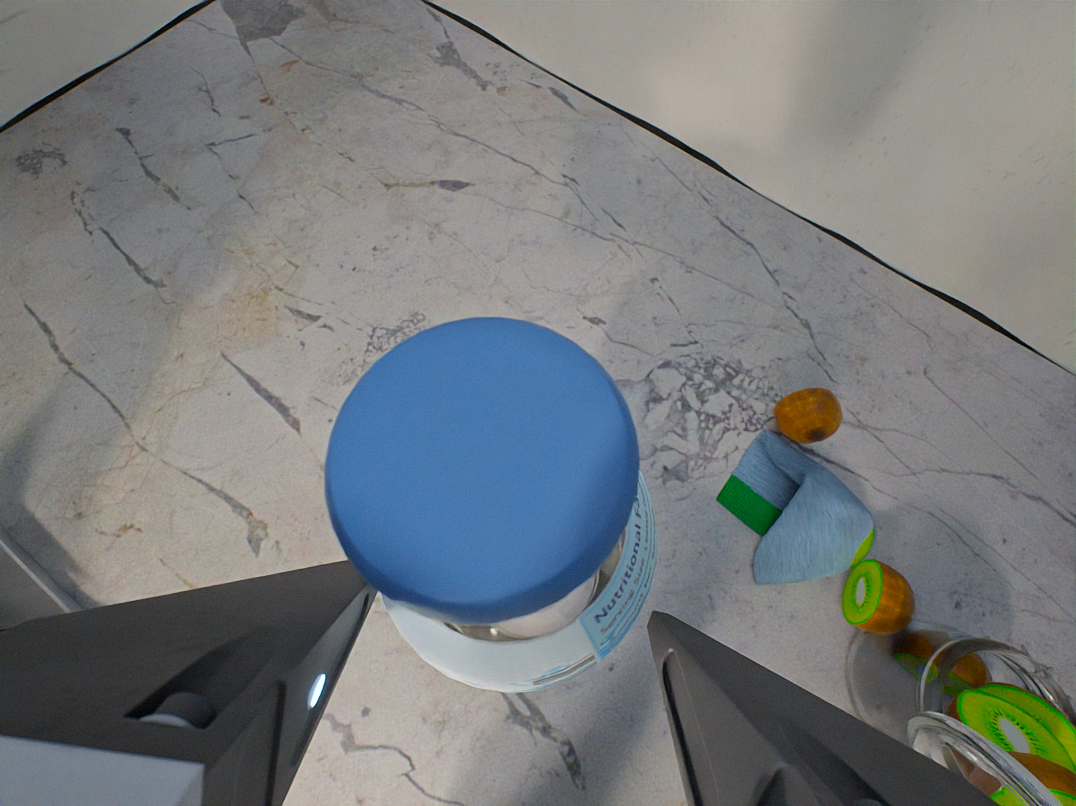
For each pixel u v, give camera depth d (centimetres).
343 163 51.4
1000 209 40.2
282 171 50.6
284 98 54.2
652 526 8.5
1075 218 38.0
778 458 41.5
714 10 42.3
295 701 5.8
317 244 47.7
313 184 50.3
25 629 5.0
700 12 43.2
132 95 53.2
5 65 48.7
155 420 40.9
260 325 44.4
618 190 52.1
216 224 47.9
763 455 42.3
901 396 45.3
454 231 49.1
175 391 41.8
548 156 53.2
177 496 38.8
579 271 48.3
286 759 6.0
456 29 59.6
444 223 49.4
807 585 39.0
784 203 52.1
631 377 44.5
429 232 48.9
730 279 48.9
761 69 43.5
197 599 6.5
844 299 48.7
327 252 47.5
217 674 5.4
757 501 40.9
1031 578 40.1
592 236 49.8
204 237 47.3
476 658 7.0
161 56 55.4
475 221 49.7
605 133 54.9
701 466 42.0
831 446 43.2
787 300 48.3
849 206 48.4
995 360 47.2
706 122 51.2
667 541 39.6
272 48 56.8
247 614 6.4
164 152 50.7
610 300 47.3
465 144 53.2
